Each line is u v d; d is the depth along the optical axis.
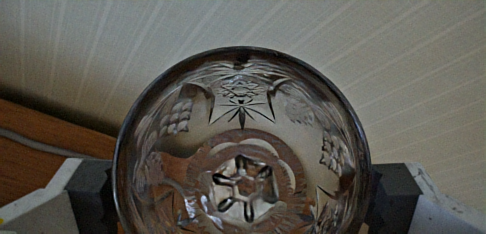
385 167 0.098
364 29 0.204
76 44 0.258
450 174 0.378
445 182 0.402
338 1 0.188
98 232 0.093
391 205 0.089
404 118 0.286
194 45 0.242
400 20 0.192
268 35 0.223
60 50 0.268
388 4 0.184
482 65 0.212
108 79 0.299
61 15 0.229
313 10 0.198
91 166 0.097
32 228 0.080
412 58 0.219
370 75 0.243
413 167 0.098
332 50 0.226
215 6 0.206
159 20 0.223
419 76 0.234
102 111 0.359
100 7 0.218
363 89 0.259
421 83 0.240
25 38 0.259
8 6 0.226
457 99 0.250
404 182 0.092
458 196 0.442
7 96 0.362
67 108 0.366
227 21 0.216
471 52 0.203
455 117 0.272
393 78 0.241
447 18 0.184
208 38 0.234
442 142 0.313
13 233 0.071
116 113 0.359
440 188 0.422
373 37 0.209
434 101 0.257
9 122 0.307
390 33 0.203
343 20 0.201
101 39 0.249
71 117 0.386
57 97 0.346
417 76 0.234
